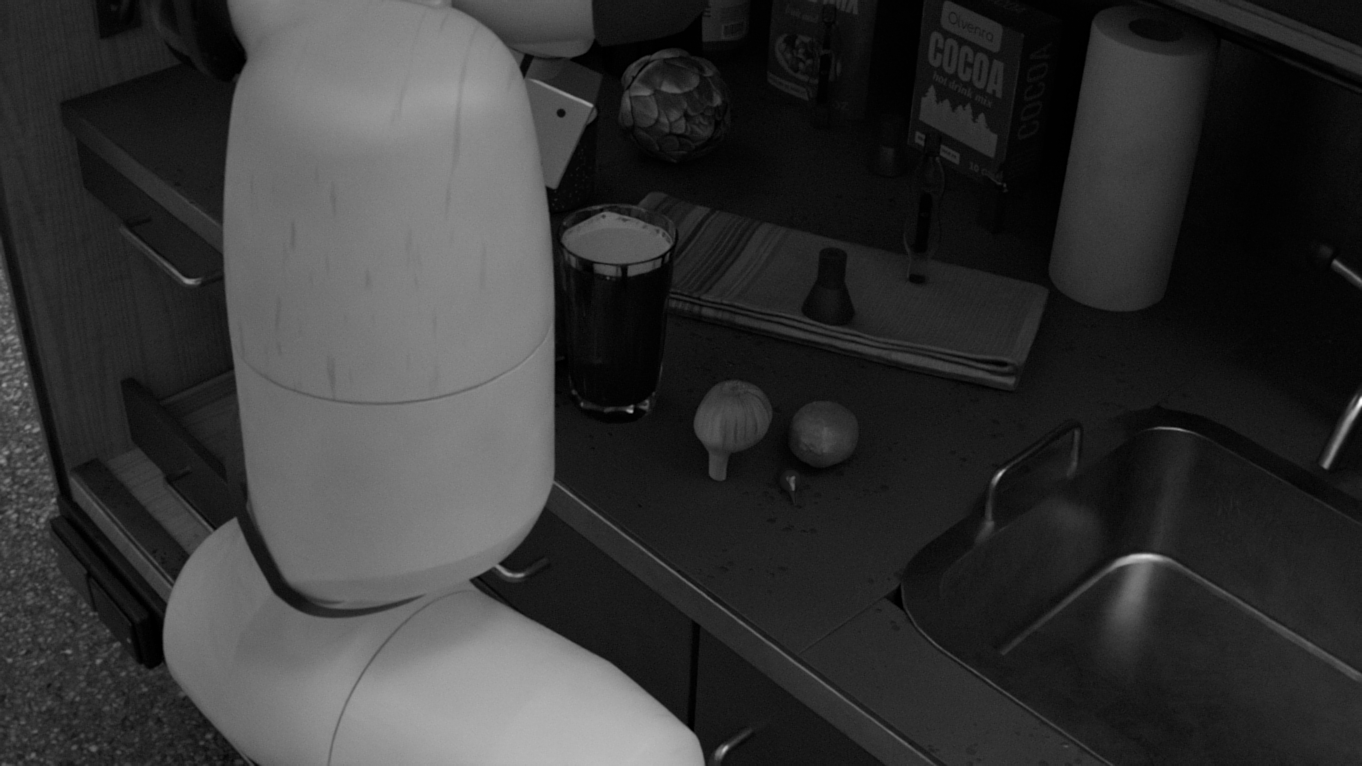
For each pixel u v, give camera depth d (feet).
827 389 3.949
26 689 6.893
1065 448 3.776
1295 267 4.509
